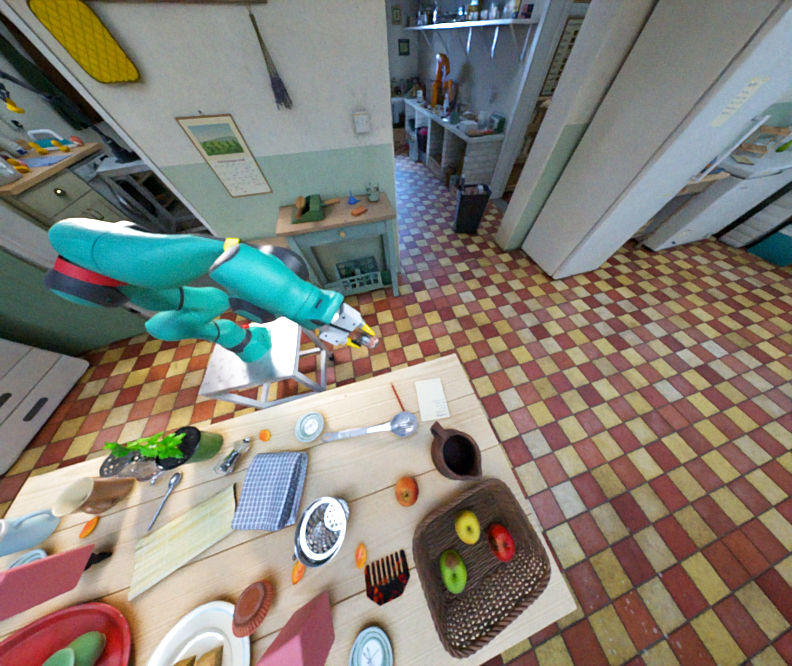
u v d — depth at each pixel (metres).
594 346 1.691
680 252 2.400
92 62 0.763
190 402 1.457
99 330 1.617
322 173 1.283
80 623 0.443
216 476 0.591
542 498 1.142
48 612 0.453
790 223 2.273
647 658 0.848
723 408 1.406
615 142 1.375
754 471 1.204
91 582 0.478
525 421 1.369
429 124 3.445
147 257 0.346
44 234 1.288
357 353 1.671
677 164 1.280
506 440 1.309
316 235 1.285
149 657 0.406
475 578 0.473
